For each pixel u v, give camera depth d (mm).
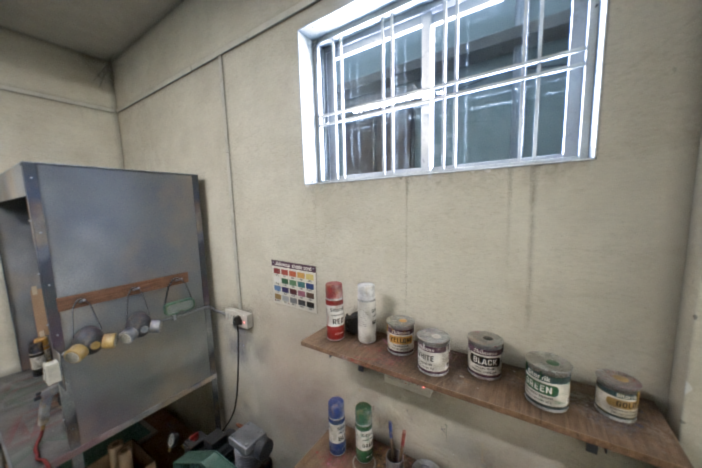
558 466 839
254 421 1712
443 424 1028
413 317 1043
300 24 1170
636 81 656
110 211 1326
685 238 643
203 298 1722
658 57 633
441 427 1034
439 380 798
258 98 1360
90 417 1298
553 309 799
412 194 989
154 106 1934
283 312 1445
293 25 1190
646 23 637
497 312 882
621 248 705
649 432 600
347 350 979
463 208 901
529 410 674
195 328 1691
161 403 1542
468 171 880
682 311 644
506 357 883
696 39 600
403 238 1028
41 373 1824
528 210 804
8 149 1825
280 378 1523
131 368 1425
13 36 1821
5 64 1799
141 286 1428
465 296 930
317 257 1271
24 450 1256
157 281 1488
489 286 886
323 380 1343
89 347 1214
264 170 1397
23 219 1878
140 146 2126
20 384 1749
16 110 1845
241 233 1561
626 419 625
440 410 1028
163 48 1782
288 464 1574
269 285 1481
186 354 1653
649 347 698
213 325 1846
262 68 1321
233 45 1395
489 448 946
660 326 683
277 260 1420
